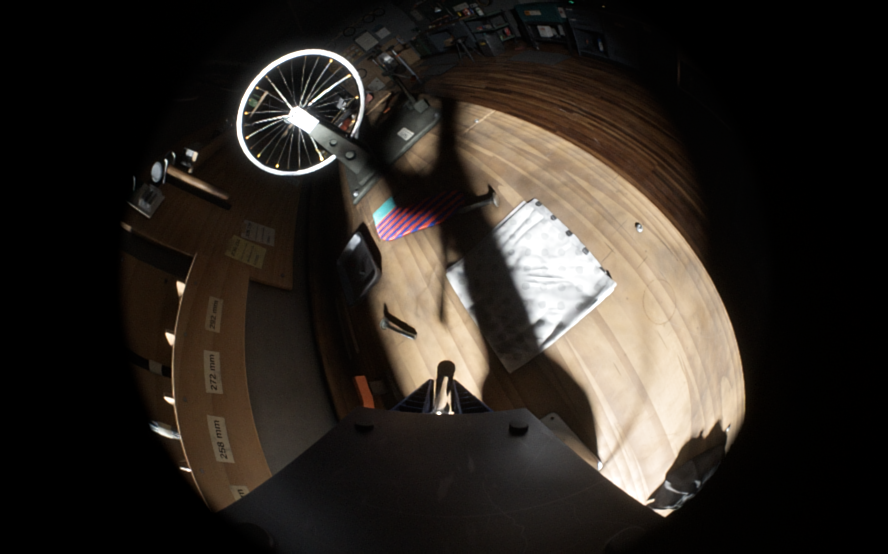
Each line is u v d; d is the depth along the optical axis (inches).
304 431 8.82
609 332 7.38
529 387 8.72
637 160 31.44
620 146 34.48
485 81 70.95
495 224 11.99
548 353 8.74
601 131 38.03
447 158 15.83
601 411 6.41
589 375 7.36
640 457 3.90
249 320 10.42
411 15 90.73
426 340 12.46
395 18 91.73
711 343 3.32
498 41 66.42
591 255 8.57
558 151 10.74
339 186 27.32
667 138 24.37
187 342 3.43
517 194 11.68
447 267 13.00
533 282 9.85
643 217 7.24
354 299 16.96
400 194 17.70
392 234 16.41
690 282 5.04
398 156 19.58
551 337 8.59
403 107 23.76
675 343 5.05
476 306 11.07
